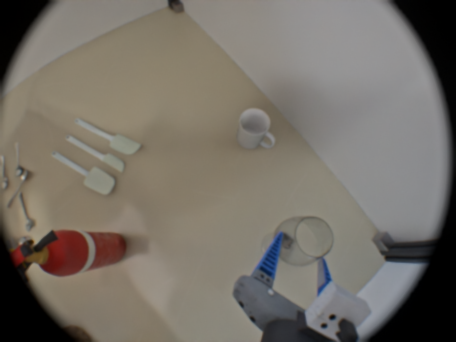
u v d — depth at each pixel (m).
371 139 0.413
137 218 0.531
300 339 0.145
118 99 0.660
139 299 0.462
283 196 0.561
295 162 0.597
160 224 0.527
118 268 0.485
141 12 0.798
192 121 0.637
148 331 0.436
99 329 0.429
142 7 0.782
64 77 0.694
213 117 0.644
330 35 0.365
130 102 0.657
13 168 0.566
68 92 0.669
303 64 0.467
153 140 0.611
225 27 0.652
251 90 0.685
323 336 0.135
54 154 0.587
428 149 0.307
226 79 0.698
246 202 0.553
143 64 0.716
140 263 0.492
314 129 0.560
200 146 0.608
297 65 0.486
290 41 0.460
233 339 0.437
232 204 0.550
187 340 0.433
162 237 0.516
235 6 0.549
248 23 0.547
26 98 0.661
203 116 0.644
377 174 0.444
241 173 0.581
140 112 0.644
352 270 0.495
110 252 0.417
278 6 0.428
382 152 0.403
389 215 0.467
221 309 0.461
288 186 0.572
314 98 0.498
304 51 0.443
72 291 0.458
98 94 0.667
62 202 0.537
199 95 0.672
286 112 0.630
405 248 0.429
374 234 0.528
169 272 0.487
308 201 0.558
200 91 0.678
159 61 0.722
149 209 0.540
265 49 0.552
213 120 0.640
